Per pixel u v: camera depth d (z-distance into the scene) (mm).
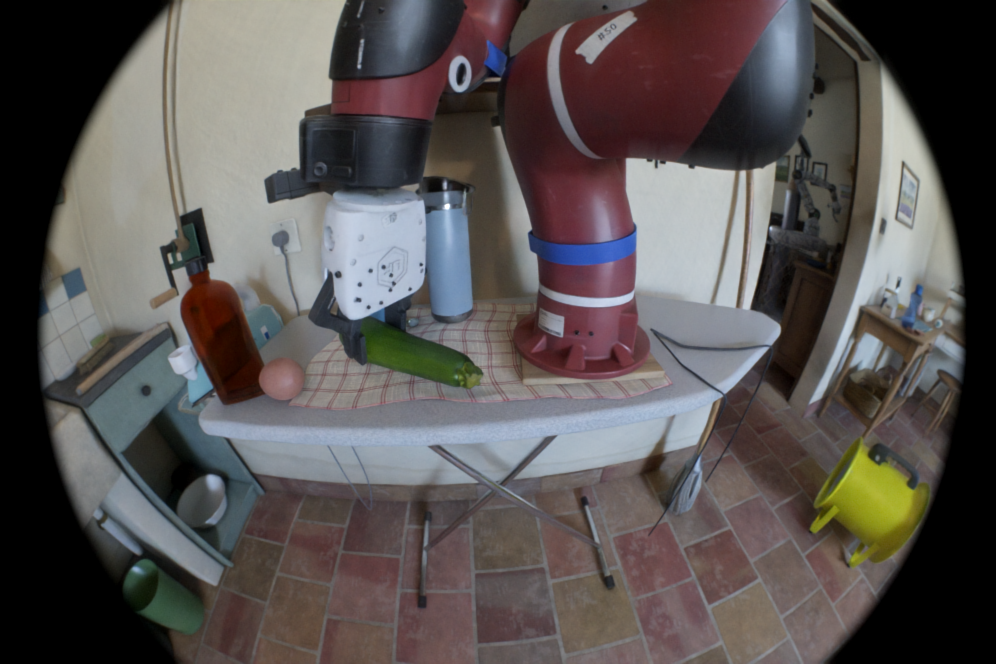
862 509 465
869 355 1130
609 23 137
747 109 113
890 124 446
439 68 161
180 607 367
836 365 1078
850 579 406
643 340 415
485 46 210
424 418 327
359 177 185
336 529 934
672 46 115
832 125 1451
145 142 382
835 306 1005
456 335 500
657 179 623
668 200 648
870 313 824
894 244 745
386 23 118
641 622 609
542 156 265
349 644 549
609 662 513
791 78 86
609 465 1097
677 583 700
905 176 552
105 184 378
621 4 189
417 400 355
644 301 610
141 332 605
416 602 718
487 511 1054
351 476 1014
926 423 748
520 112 230
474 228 652
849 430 1029
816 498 735
